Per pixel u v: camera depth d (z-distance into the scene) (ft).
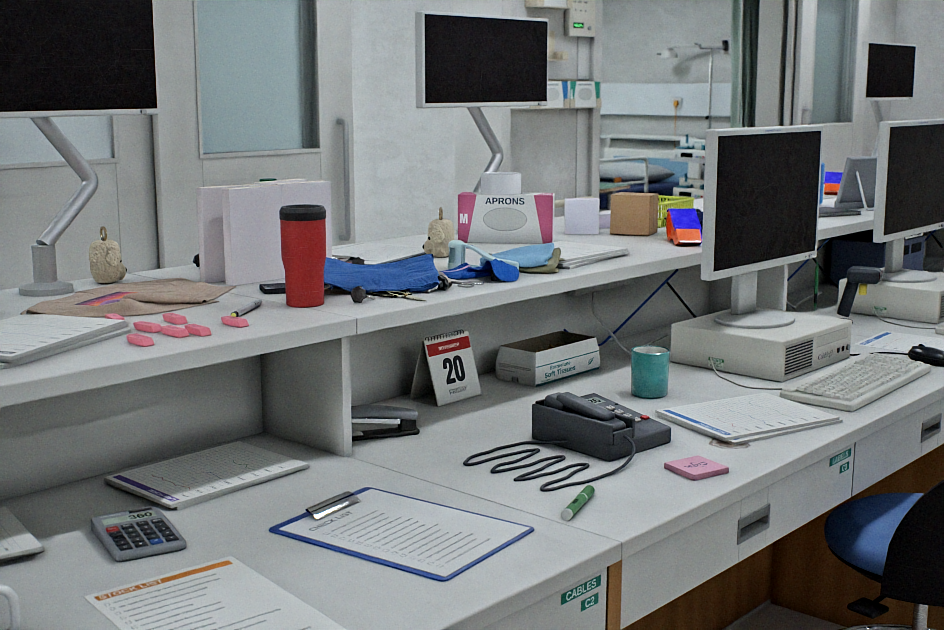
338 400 6.646
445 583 4.981
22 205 12.037
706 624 10.004
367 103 22.103
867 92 15.137
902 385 8.219
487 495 6.057
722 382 8.356
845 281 10.888
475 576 5.052
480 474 6.386
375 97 21.932
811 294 11.886
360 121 22.305
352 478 6.322
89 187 7.481
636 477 6.330
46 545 5.385
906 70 15.951
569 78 18.551
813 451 6.807
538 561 5.211
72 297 7.094
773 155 8.741
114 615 4.667
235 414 7.014
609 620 5.500
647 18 31.762
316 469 6.471
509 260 7.980
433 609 4.731
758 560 10.562
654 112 31.773
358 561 5.213
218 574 5.066
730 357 8.595
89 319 6.135
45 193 12.207
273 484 6.226
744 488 6.242
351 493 5.935
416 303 6.898
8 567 5.133
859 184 12.051
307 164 14.531
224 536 5.502
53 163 12.219
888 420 7.575
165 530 5.430
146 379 6.527
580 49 18.640
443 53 9.377
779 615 10.575
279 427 7.064
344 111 14.859
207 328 6.026
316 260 6.732
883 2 26.553
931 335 9.916
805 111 23.513
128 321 6.382
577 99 18.361
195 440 6.824
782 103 23.682
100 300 6.972
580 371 8.585
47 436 6.125
